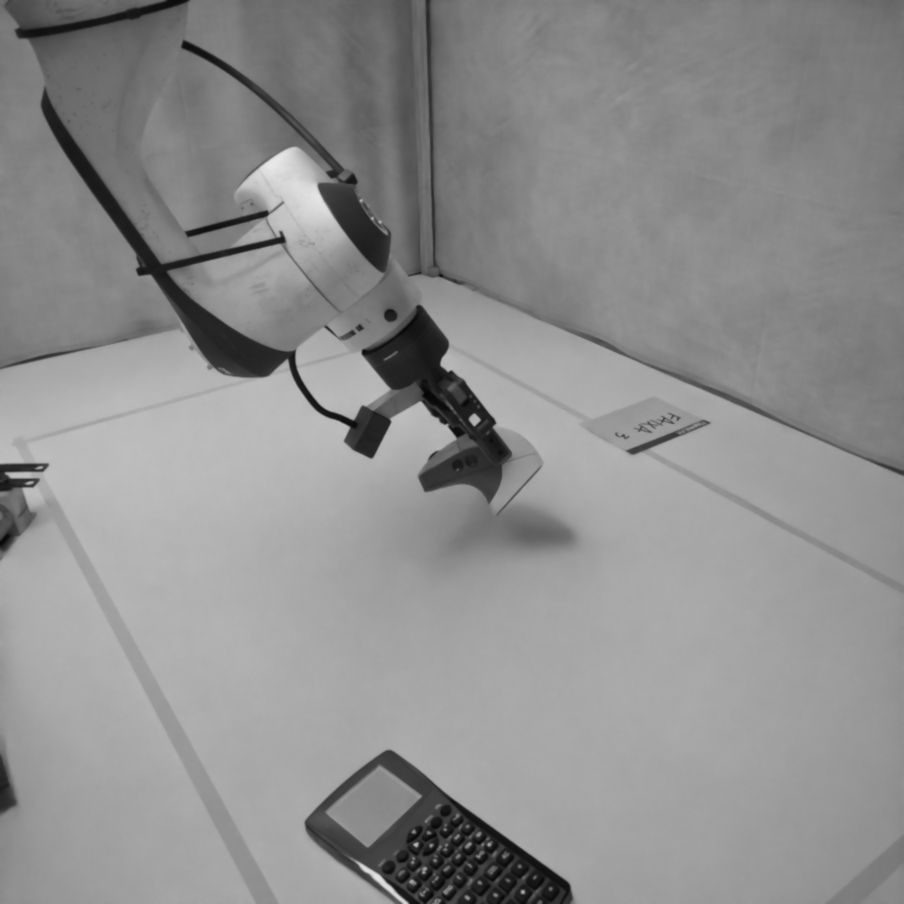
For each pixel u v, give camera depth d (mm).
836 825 616
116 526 972
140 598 858
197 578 885
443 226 1713
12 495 946
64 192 1332
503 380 1300
